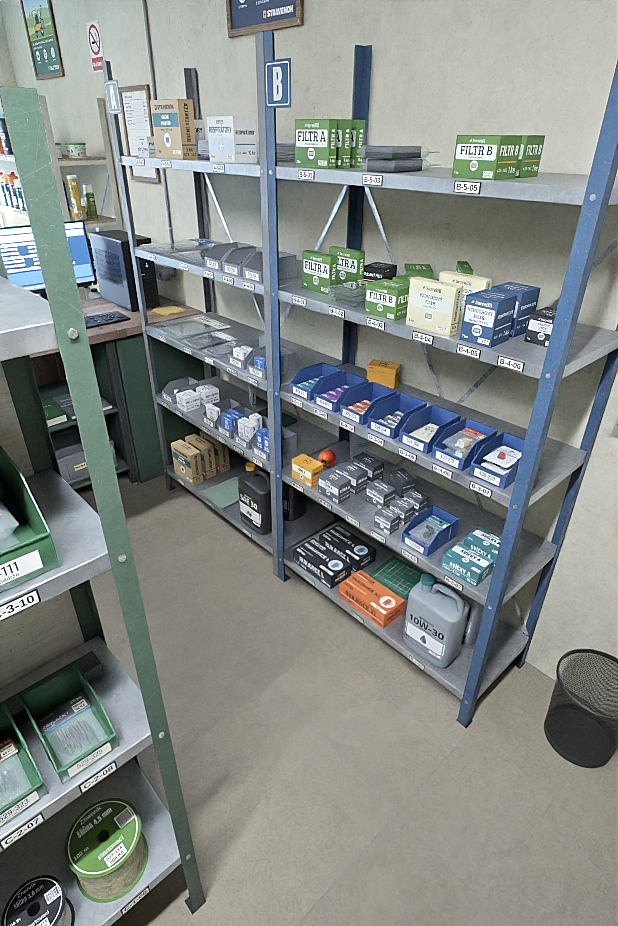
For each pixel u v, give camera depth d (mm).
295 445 2336
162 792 1685
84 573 782
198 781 1714
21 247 2697
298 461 2103
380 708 1936
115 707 1068
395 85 1687
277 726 1875
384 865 1520
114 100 2125
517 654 1992
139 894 1213
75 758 943
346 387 1946
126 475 3239
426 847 1559
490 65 1467
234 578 2496
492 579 1550
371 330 2109
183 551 2655
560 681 1698
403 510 1871
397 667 2085
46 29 3128
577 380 1588
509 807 1653
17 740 1006
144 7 2419
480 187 1189
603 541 1703
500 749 1809
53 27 3049
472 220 1655
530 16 1360
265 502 2444
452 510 1974
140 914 1422
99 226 3178
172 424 3152
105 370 2933
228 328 2622
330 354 2328
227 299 2748
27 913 1103
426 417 1723
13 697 1043
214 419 2513
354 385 1848
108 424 3196
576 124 1368
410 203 1792
